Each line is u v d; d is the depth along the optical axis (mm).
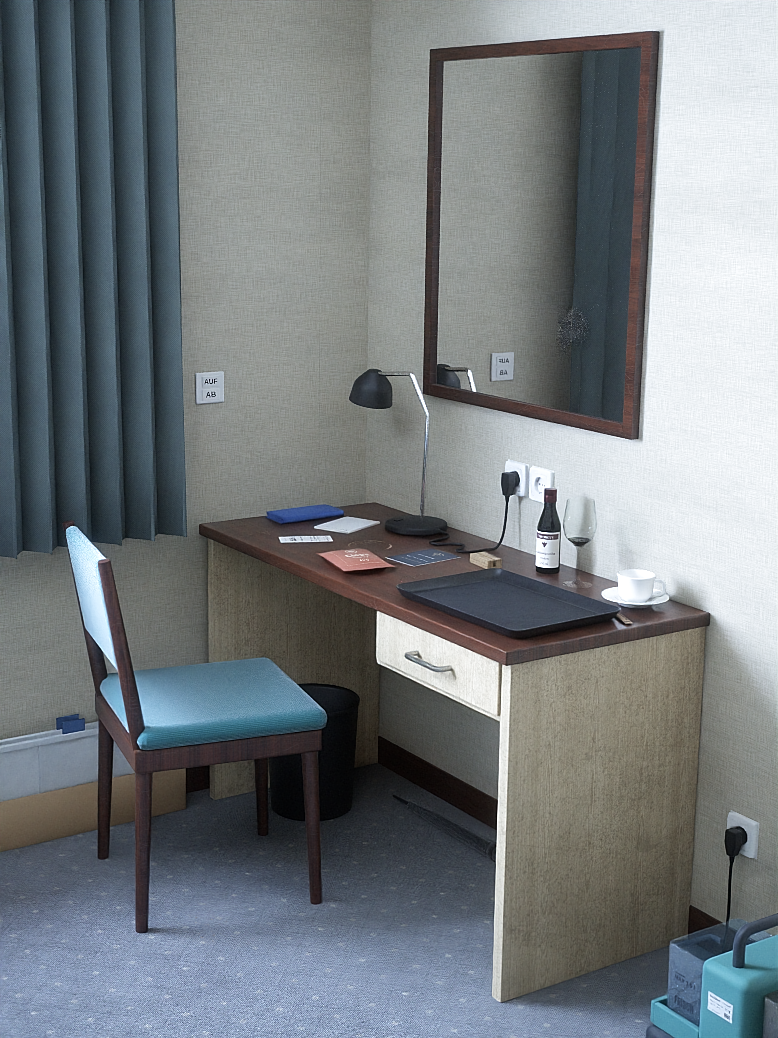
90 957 3479
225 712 3616
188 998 3316
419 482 4295
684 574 3488
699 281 3357
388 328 4338
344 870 3916
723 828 3474
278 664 4360
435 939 3579
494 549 3941
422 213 4151
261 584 4282
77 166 3742
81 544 3578
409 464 4325
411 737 4463
